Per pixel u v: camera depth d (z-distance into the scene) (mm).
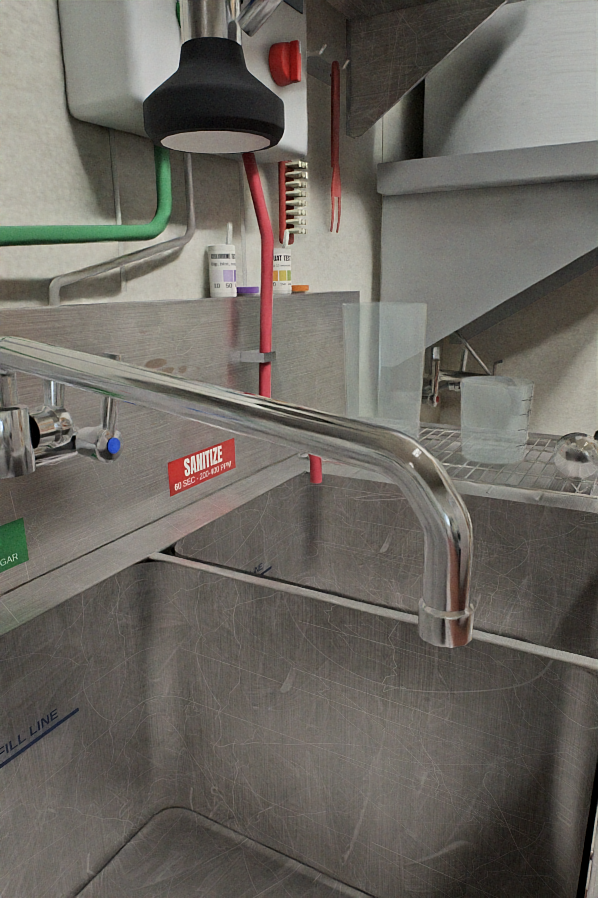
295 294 916
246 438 846
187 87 268
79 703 553
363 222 1201
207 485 782
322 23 989
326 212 1069
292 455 1060
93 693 566
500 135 1089
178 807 665
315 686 545
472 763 486
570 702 435
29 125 567
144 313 654
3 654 479
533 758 460
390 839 544
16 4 542
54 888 550
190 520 704
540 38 1027
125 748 612
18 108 556
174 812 661
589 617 735
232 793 629
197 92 267
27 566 562
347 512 862
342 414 1101
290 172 888
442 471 284
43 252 595
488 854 498
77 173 619
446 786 503
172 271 754
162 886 582
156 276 731
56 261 609
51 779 534
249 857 610
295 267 1001
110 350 619
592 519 709
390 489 823
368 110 1083
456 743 489
